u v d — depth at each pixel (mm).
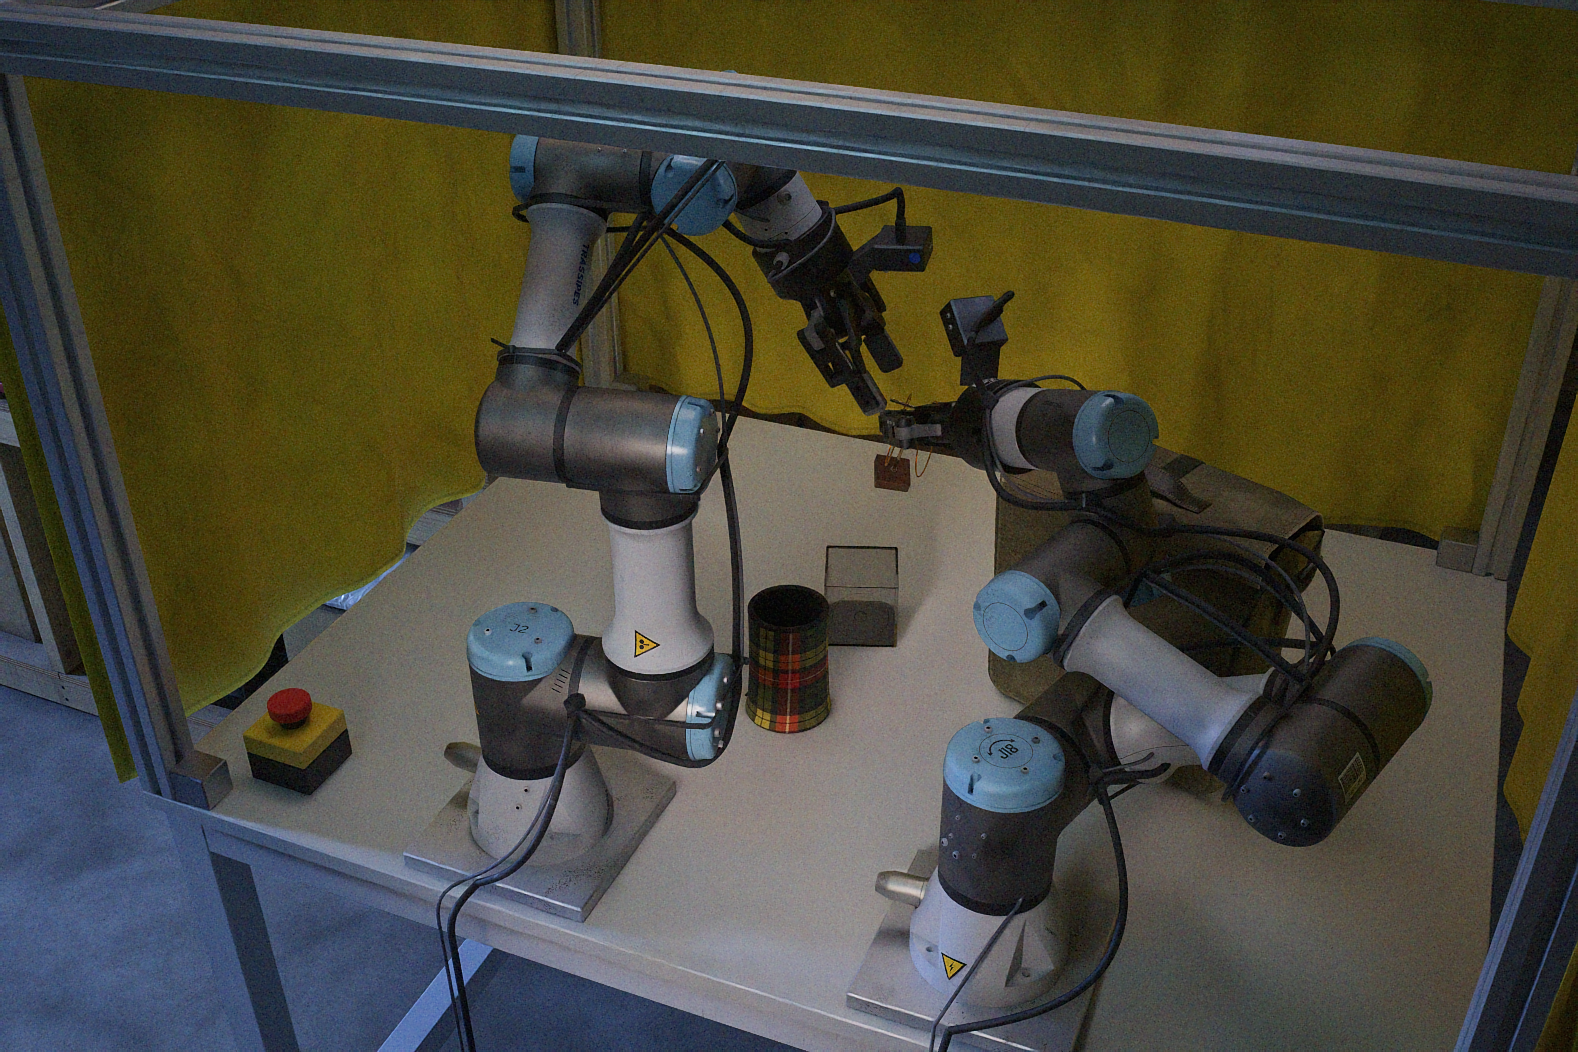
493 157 1824
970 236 1872
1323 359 1767
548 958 1356
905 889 1259
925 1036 1215
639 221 1184
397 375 1766
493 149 1820
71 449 1249
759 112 871
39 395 1233
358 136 1594
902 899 1261
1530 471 1680
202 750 1509
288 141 1497
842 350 1300
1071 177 826
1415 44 1562
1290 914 1322
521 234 1921
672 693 1246
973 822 1151
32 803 2657
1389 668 1068
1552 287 1577
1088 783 1195
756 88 892
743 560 1796
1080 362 1889
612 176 1190
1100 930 1286
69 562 1344
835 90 877
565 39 1872
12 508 2620
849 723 1545
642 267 2083
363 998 2297
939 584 1753
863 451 2013
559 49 1882
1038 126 820
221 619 1548
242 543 1554
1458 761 1489
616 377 2116
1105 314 1837
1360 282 1702
